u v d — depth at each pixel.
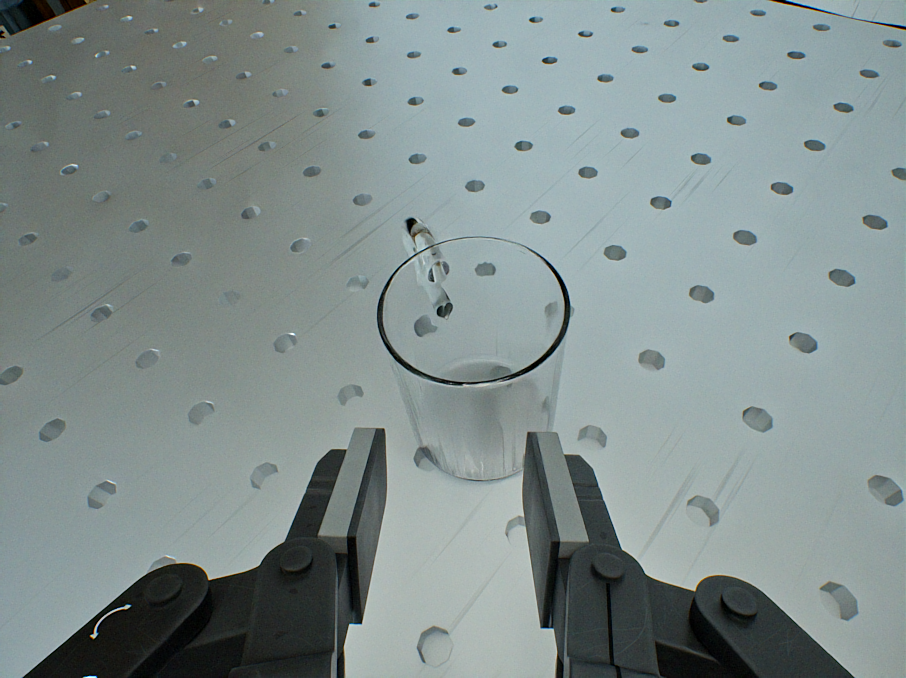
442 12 0.489
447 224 0.320
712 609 0.079
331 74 0.437
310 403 0.254
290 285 0.300
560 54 0.428
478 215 0.323
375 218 0.328
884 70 0.381
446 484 0.225
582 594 0.081
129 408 0.260
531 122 0.376
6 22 1.788
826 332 0.255
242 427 0.249
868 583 0.192
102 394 0.266
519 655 0.187
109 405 0.262
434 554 0.209
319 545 0.089
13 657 0.199
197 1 0.547
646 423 0.235
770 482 0.215
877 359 0.245
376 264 0.305
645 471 0.222
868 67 0.384
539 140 0.363
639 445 0.229
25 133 0.419
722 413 0.235
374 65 0.441
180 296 0.302
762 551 0.200
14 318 0.301
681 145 0.348
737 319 0.263
